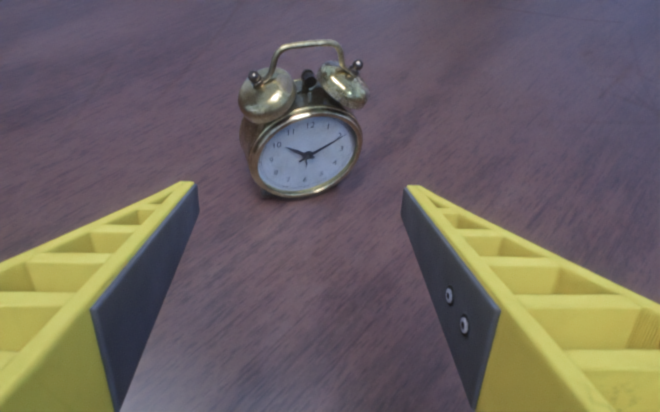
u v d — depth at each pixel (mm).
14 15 301
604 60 344
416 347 186
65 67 274
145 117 254
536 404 60
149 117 255
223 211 219
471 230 100
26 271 81
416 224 119
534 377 60
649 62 348
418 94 294
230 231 212
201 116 260
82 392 66
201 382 169
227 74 286
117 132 245
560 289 85
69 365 62
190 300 189
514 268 84
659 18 393
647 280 219
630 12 397
